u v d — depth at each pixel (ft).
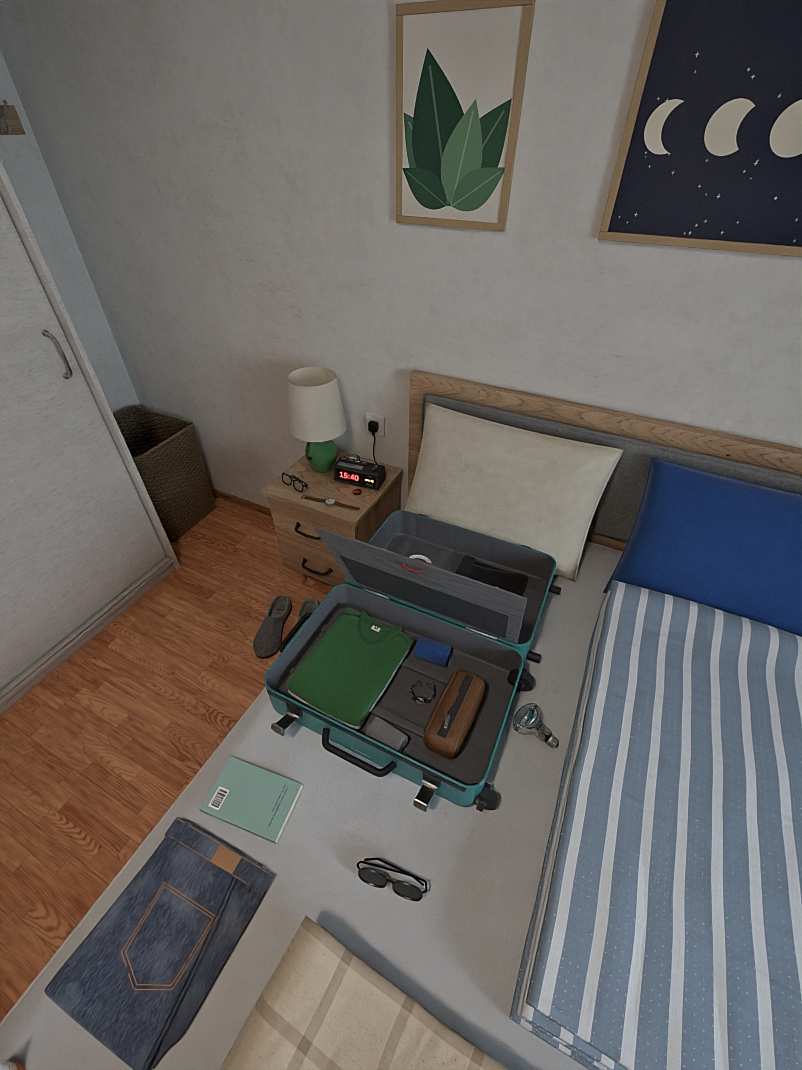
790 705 3.450
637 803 2.965
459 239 4.328
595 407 4.582
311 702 3.623
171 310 6.539
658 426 4.331
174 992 2.527
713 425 4.282
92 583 6.253
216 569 7.418
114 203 5.889
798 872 2.693
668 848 2.783
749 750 3.208
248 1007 2.538
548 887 2.718
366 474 5.800
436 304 4.785
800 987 2.338
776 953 2.433
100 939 2.681
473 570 4.829
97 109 5.224
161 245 5.944
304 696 3.650
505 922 2.805
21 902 4.290
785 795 2.996
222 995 2.573
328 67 3.999
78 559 5.969
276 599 6.749
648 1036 2.215
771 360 3.805
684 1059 2.158
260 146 4.651
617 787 3.036
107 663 6.154
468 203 4.079
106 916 2.763
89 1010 2.451
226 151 4.838
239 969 2.651
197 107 4.706
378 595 4.194
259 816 3.167
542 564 4.679
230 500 8.664
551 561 4.567
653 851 2.772
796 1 2.718
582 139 3.533
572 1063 2.388
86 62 4.957
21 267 4.519
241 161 4.828
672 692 3.530
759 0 2.774
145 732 5.466
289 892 2.913
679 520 4.130
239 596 7.001
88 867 4.487
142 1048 2.359
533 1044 2.437
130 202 5.768
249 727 3.711
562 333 4.403
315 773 3.440
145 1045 2.368
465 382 5.018
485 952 2.706
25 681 5.701
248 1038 2.198
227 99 4.529
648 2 3.001
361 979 2.338
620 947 2.448
